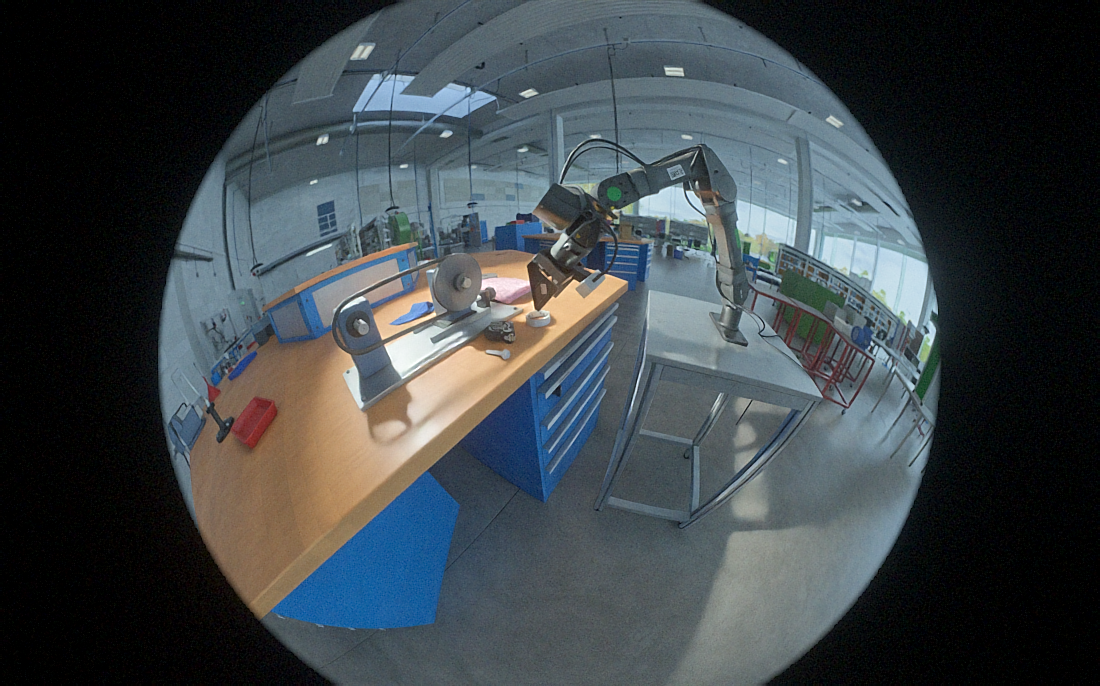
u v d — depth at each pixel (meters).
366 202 7.355
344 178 5.543
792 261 3.556
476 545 0.744
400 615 0.267
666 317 0.542
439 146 7.443
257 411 0.221
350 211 6.853
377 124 3.004
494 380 0.347
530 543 0.769
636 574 0.604
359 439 0.235
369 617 0.165
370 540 0.331
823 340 1.170
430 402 0.305
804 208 2.489
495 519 0.862
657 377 0.415
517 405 0.578
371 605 0.202
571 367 0.614
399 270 0.796
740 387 0.343
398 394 0.318
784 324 2.761
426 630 0.336
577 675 0.214
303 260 5.685
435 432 0.259
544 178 16.643
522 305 0.619
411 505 0.553
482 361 0.392
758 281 6.512
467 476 1.052
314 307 0.514
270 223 3.128
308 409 0.267
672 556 0.638
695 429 1.232
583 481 1.031
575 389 0.718
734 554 0.537
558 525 0.841
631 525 0.808
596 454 1.165
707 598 0.405
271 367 0.398
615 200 0.303
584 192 0.284
